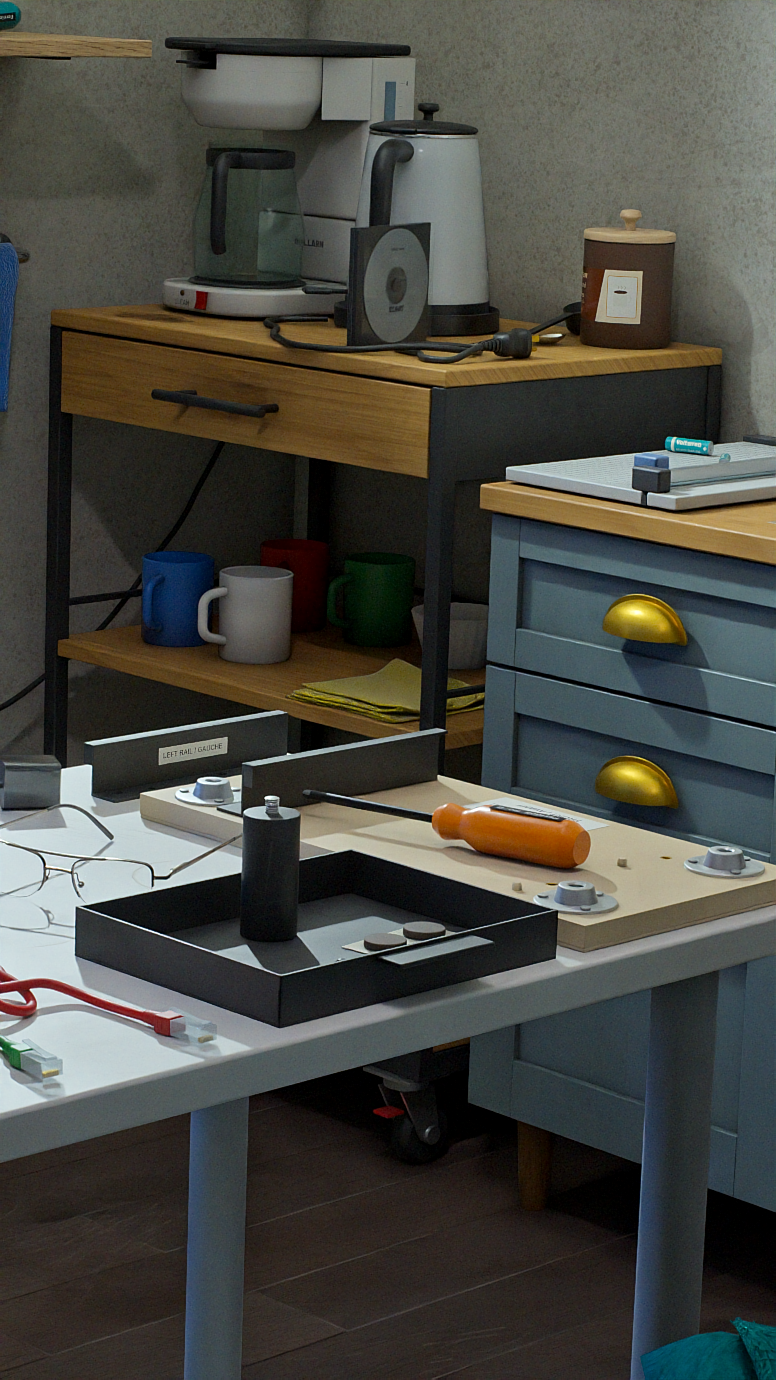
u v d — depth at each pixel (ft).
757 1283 10.996
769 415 12.145
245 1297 10.723
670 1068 6.769
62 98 12.775
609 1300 10.812
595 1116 11.070
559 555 10.892
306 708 11.925
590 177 12.609
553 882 6.614
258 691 12.099
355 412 11.568
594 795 10.941
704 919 6.566
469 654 12.576
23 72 12.629
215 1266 7.864
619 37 12.431
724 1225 11.492
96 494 13.216
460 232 12.248
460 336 12.260
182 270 13.325
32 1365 10.151
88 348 12.520
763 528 10.388
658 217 12.401
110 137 12.965
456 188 12.223
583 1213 11.554
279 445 11.854
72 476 13.118
